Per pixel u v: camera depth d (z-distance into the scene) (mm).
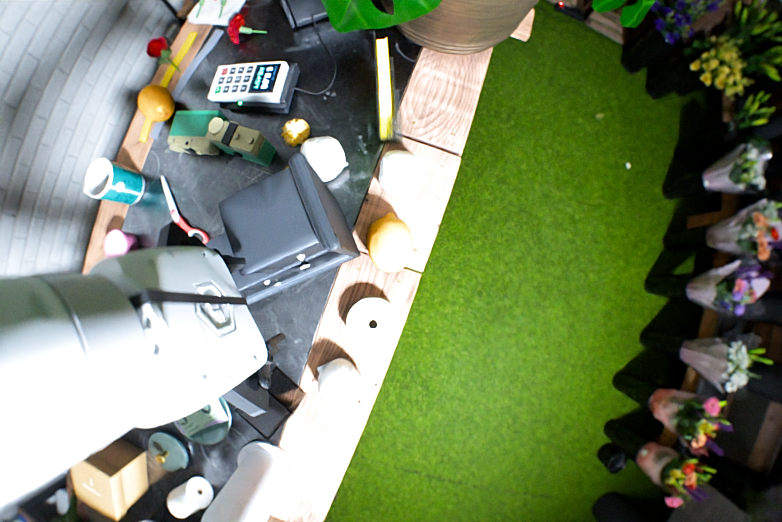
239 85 479
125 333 86
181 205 511
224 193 509
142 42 972
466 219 1390
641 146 1379
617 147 1397
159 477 483
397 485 1329
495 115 1428
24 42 520
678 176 1373
